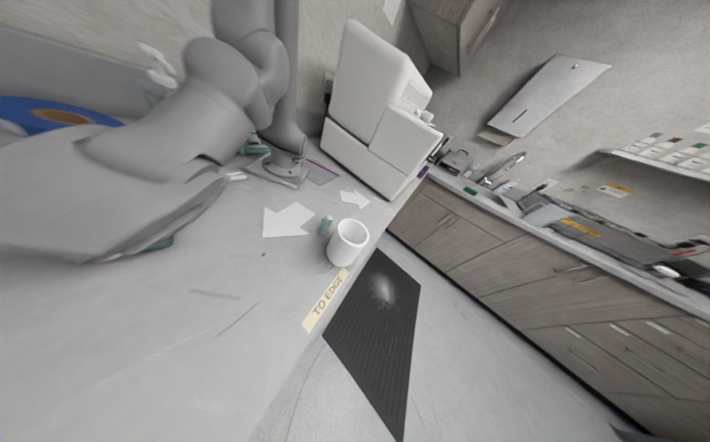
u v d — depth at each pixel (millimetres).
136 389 197
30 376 192
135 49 411
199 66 220
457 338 1384
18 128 323
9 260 234
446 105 1678
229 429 198
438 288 1665
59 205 166
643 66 1275
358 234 359
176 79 446
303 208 438
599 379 1480
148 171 194
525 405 1297
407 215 1658
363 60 534
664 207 1437
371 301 1252
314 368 910
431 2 883
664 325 1209
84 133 186
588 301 1300
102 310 223
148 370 205
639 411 1457
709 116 1267
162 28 418
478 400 1174
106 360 204
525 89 1385
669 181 1388
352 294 1223
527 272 1377
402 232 1775
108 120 380
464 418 1081
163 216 188
